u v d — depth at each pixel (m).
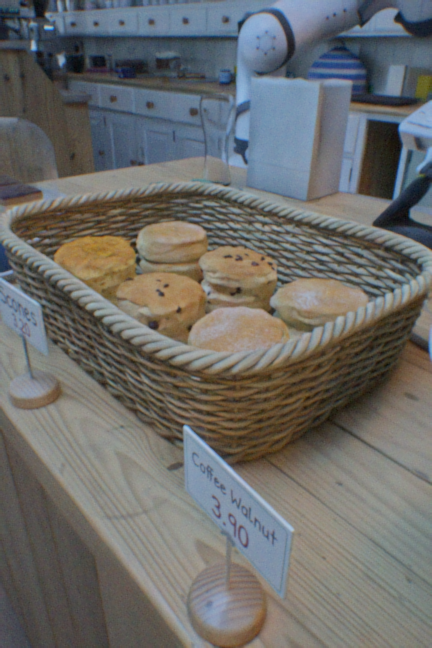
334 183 0.821
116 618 0.406
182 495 0.275
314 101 0.720
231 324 0.326
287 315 0.354
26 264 0.370
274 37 0.976
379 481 0.285
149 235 0.477
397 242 0.385
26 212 0.450
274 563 0.175
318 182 0.803
